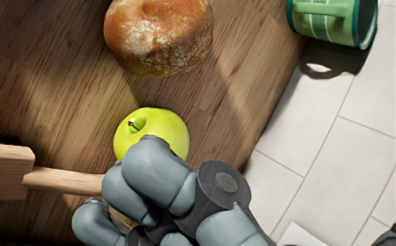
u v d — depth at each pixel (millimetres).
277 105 390
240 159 383
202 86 287
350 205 266
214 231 55
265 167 369
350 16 248
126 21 169
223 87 307
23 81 175
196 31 183
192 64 206
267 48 331
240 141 367
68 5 175
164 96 261
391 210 230
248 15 289
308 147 332
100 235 78
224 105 319
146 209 75
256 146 393
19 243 192
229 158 366
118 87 227
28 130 190
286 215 320
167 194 60
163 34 173
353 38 263
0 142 163
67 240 249
